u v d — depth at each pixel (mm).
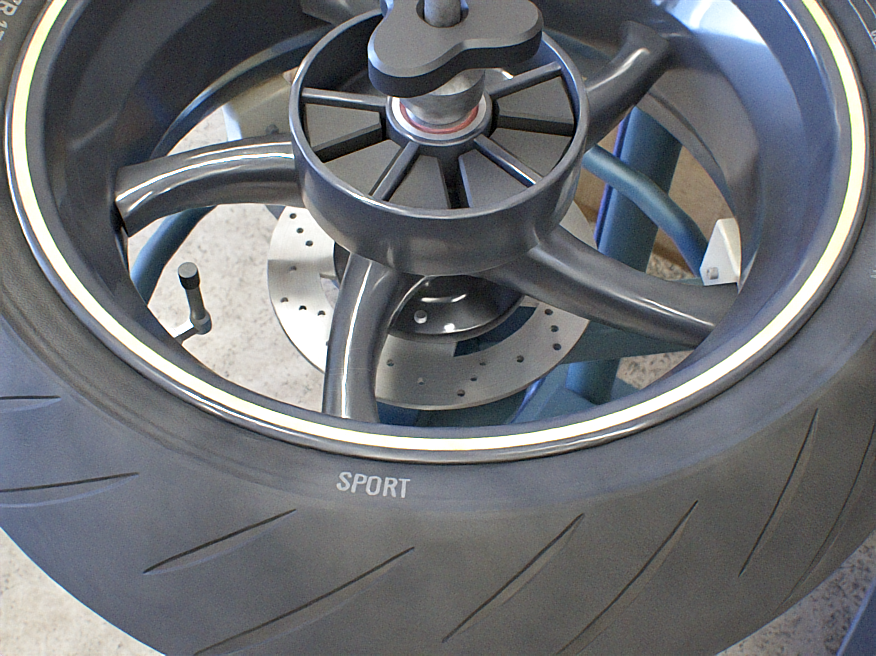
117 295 576
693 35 723
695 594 491
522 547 466
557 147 627
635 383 1561
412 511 466
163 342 525
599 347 832
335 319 615
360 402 589
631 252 1204
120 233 671
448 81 599
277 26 790
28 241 552
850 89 619
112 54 679
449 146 621
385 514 465
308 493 471
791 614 1380
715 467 480
